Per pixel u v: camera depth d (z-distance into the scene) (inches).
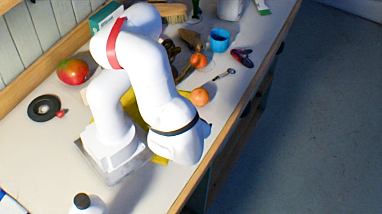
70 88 48.66
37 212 35.60
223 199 69.13
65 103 46.75
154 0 59.15
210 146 40.02
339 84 87.44
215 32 51.77
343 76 89.23
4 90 44.57
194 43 51.06
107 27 27.23
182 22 56.89
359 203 63.23
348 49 96.32
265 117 82.99
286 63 95.12
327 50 97.00
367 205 62.48
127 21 27.50
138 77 24.85
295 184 69.26
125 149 37.33
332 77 89.49
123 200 36.11
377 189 64.58
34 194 37.24
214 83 46.97
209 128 32.57
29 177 38.88
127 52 24.74
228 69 48.26
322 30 103.39
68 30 52.06
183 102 26.28
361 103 81.95
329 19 106.81
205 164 38.35
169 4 56.45
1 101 44.40
